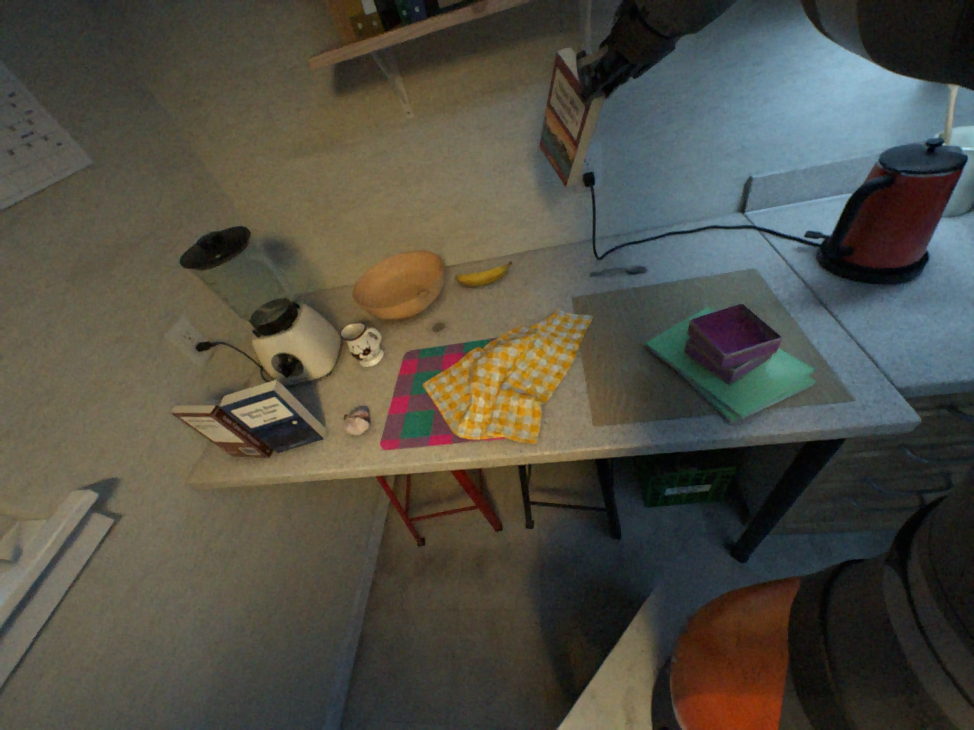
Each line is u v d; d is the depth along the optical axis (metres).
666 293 0.901
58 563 0.623
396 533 1.616
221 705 0.869
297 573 1.150
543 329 0.881
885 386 0.632
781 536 1.291
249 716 0.933
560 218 1.095
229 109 0.920
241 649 0.937
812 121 0.895
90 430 0.702
